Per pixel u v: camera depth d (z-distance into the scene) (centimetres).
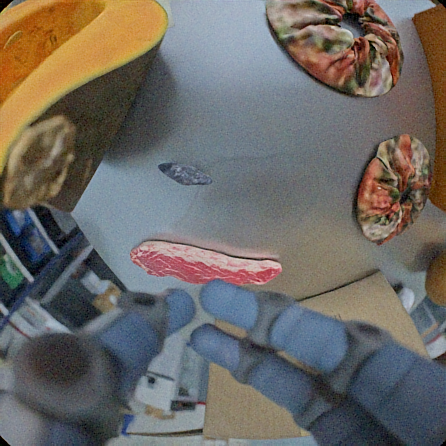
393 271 15.2
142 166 10.3
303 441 51.4
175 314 5.1
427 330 62.5
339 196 10.6
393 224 10.0
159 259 13.6
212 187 11.0
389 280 16.3
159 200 11.7
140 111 8.2
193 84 7.4
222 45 5.9
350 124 7.8
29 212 60.8
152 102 8.0
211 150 9.7
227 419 8.5
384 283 13.3
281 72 6.7
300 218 11.9
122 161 10.1
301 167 9.8
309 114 7.9
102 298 129.0
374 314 11.4
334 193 10.5
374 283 14.1
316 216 11.7
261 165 10.0
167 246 13.2
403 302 15.1
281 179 10.4
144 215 12.5
